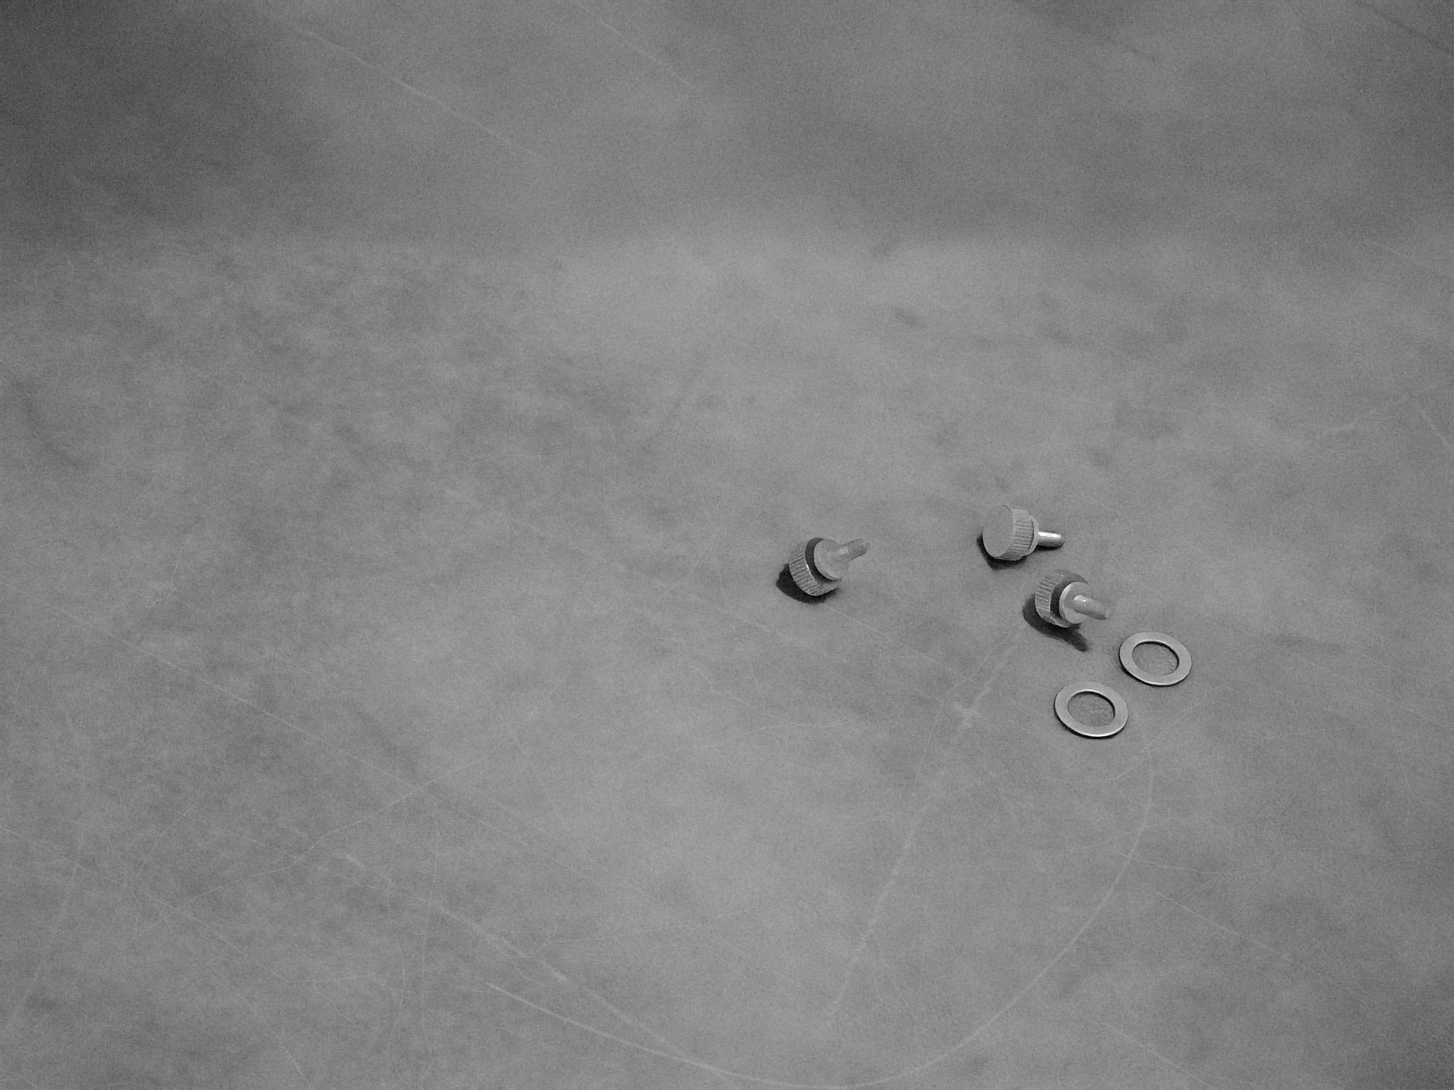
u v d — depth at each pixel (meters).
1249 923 0.796
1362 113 0.994
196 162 0.924
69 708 0.797
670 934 0.775
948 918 0.787
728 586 0.846
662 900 0.781
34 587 0.820
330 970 0.758
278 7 0.970
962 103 0.977
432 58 0.963
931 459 0.882
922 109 0.973
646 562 0.848
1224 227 0.955
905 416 0.892
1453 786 0.830
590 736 0.810
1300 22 1.019
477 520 0.850
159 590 0.824
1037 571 0.861
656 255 0.921
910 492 0.874
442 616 0.829
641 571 0.846
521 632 0.828
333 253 0.907
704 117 0.960
